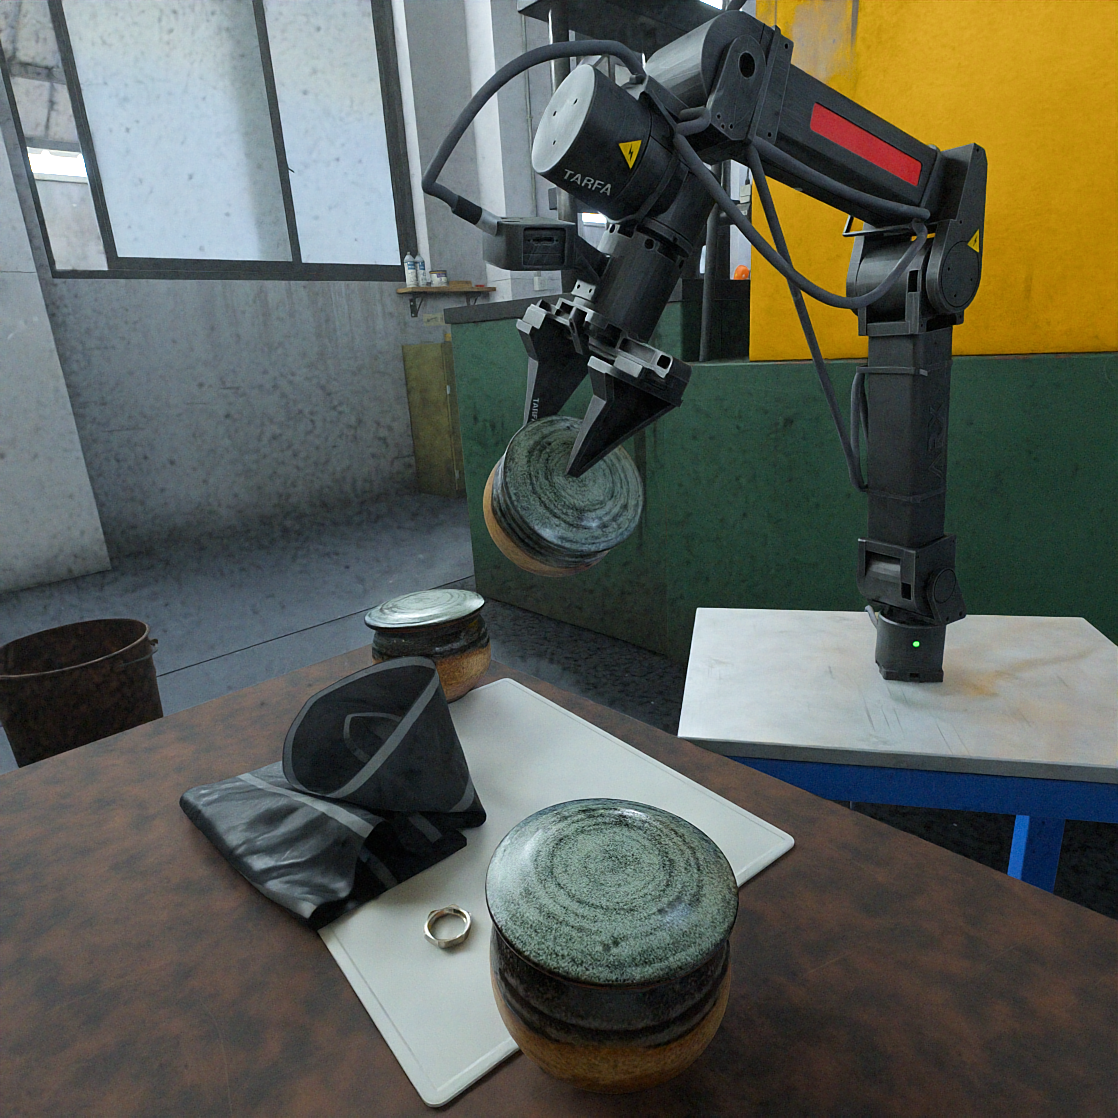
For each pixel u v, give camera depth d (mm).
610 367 430
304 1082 318
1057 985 342
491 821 481
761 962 364
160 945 398
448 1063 320
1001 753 584
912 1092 298
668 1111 297
